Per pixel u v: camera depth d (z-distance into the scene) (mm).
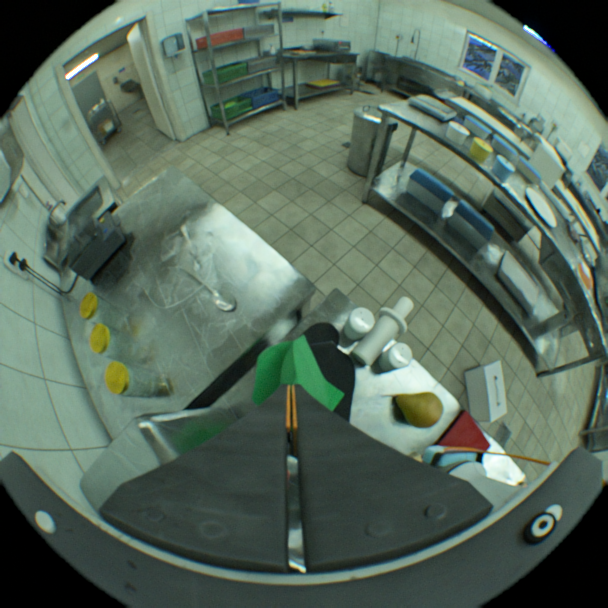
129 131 2677
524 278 1275
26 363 237
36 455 115
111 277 554
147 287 540
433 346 1327
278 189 1784
